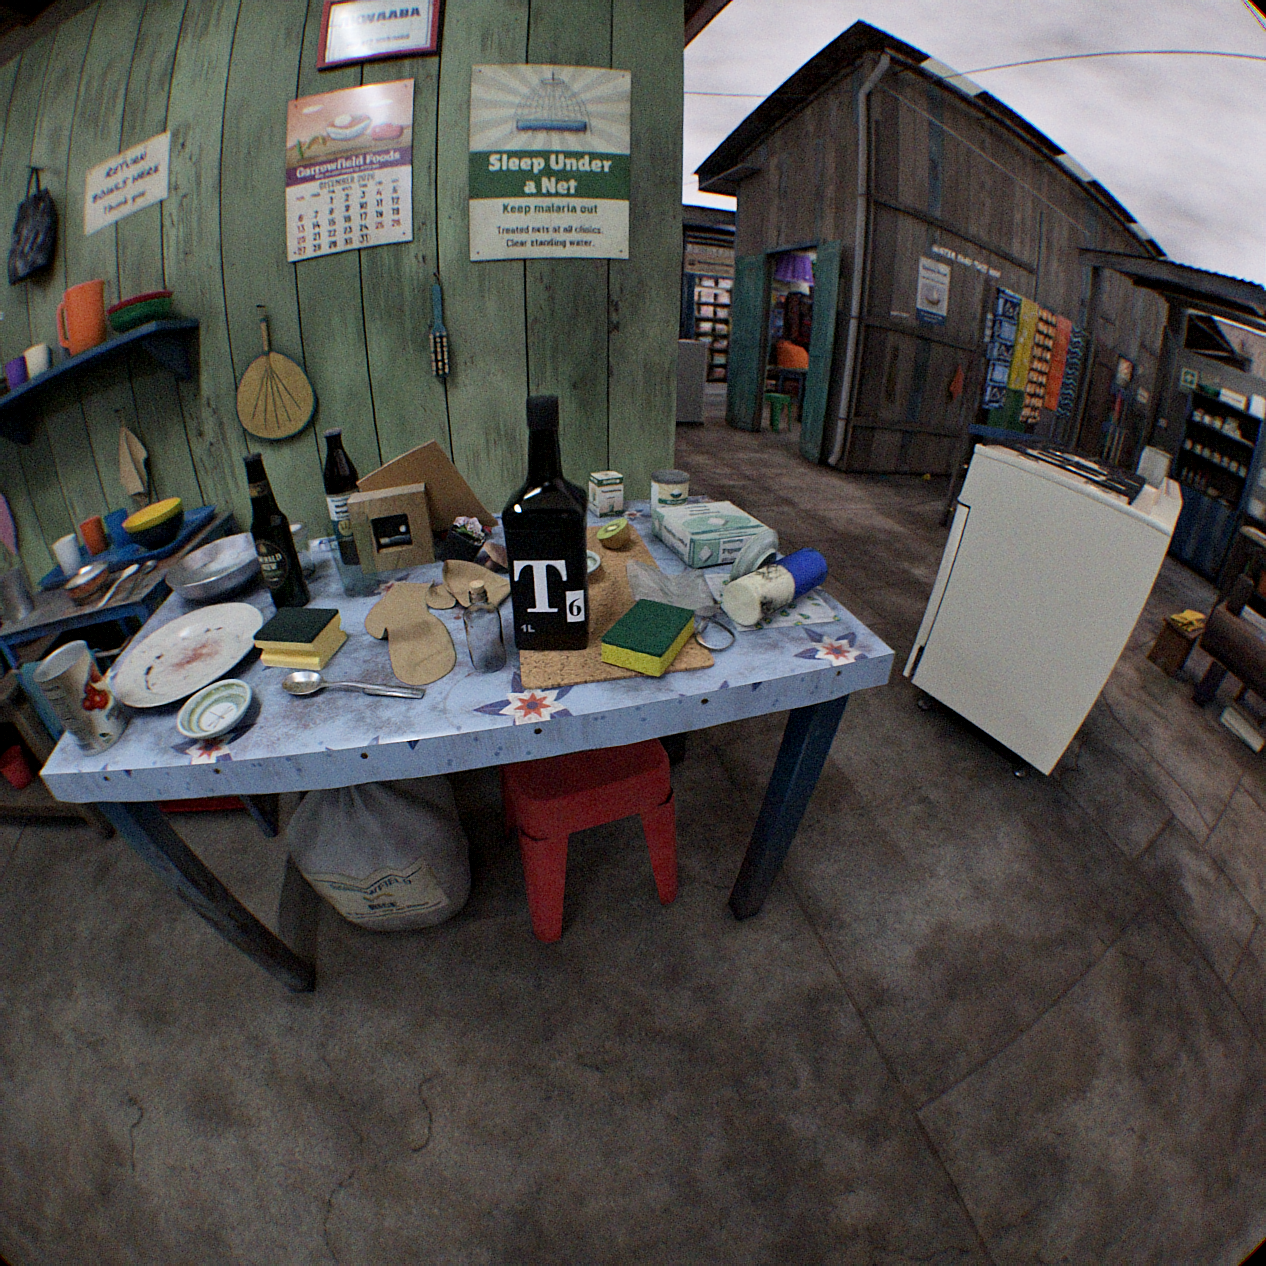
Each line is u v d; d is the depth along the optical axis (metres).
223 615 0.603
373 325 1.012
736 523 0.786
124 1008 0.571
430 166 0.830
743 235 4.699
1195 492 2.796
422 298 1.014
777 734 1.486
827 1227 0.407
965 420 2.747
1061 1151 0.376
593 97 0.808
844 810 1.232
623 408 1.307
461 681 0.523
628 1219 0.460
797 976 0.863
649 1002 0.833
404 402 1.141
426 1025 0.758
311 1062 0.638
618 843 1.167
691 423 5.880
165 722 0.432
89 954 0.636
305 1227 0.336
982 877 1.002
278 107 0.598
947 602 1.345
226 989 0.715
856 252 3.136
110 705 0.391
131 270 0.675
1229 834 0.853
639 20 0.682
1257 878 0.664
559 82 0.766
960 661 1.351
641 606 0.588
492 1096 0.652
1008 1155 0.423
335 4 0.446
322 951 0.854
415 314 1.030
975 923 0.900
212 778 0.407
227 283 0.818
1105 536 0.873
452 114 0.762
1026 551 1.081
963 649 1.332
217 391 0.953
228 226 0.736
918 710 1.559
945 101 2.283
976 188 2.820
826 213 3.365
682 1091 0.674
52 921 0.651
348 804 0.799
